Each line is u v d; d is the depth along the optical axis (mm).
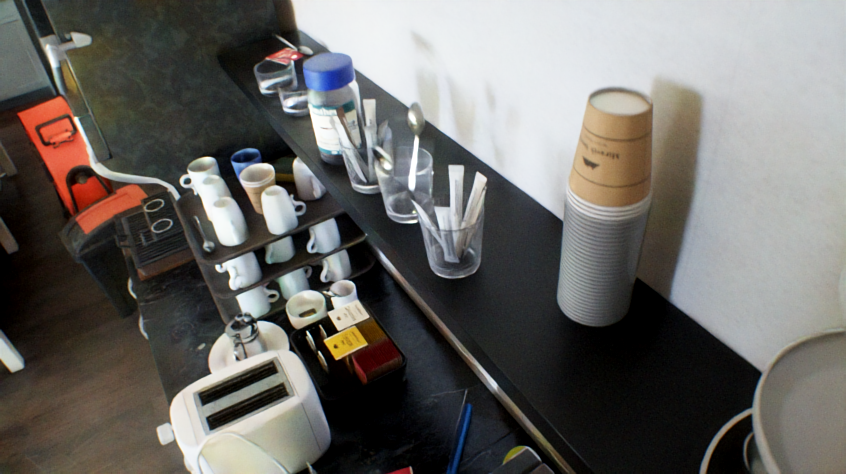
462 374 1266
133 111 1326
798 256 483
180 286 1556
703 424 531
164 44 1285
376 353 1230
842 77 394
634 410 550
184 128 1412
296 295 1412
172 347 1390
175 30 1282
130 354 2554
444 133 973
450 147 937
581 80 639
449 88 902
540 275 702
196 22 1296
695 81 509
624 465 509
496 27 735
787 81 432
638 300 657
